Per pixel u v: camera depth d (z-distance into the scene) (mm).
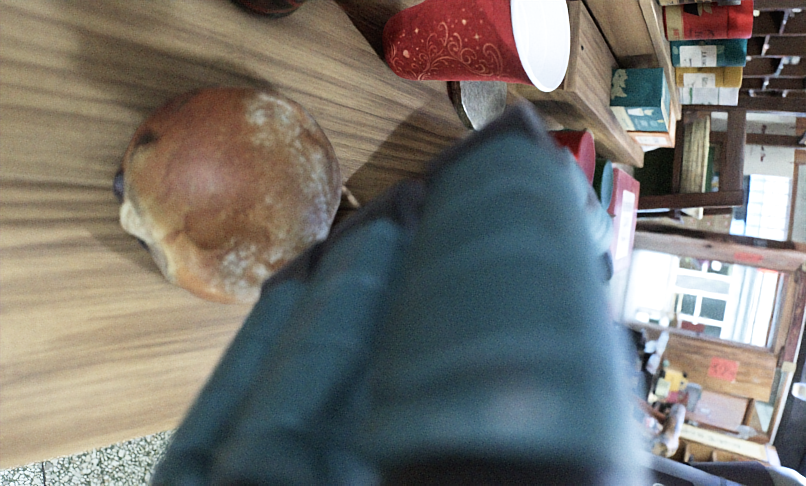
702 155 775
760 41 2487
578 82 376
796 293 3967
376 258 81
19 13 103
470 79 242
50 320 126
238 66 180
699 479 545
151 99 150
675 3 360
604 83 458
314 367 57
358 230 93
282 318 97
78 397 134
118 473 685
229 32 173
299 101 213
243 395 78
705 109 744
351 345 63
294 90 209
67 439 130
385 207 98
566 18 233
